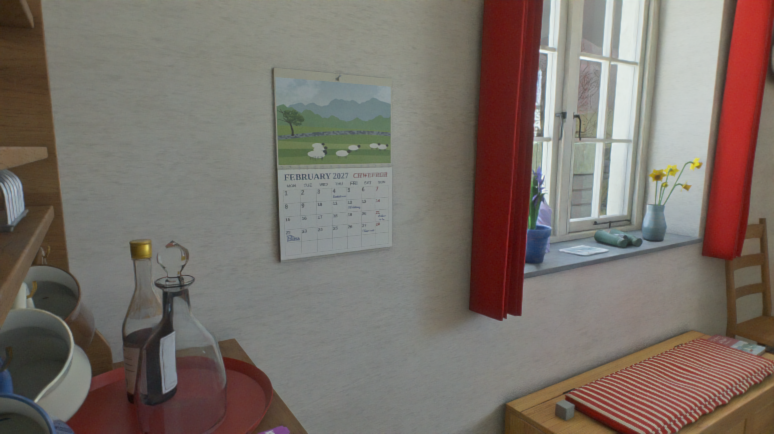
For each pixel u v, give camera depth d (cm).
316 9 104.7
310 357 115.6
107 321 91.0
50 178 75.5
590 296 174.3
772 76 230.3
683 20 210.0
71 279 62.5
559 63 189.8
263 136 102.2
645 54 219.2
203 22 93.0
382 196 119.4
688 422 140.3
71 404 48.3
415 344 132.8
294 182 106.5
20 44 71.4
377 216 119.4
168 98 91.5
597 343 180.8
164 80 90.7
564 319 167.8
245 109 99.5
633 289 189.3
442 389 140.6
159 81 90.3
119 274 91.0
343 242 115.1
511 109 123.9
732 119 201.3
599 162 215.0
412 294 129.8
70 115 83.6
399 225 124.4
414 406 135.7
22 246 44.5
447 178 130.9
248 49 98.2
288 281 109.8
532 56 125.7
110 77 86.0
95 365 82.5
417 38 119.7
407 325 130.3
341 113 110.8
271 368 110.5
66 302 71.4
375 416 128.6
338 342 119.3
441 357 138.7
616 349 188.5
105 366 83.3
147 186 91.6
